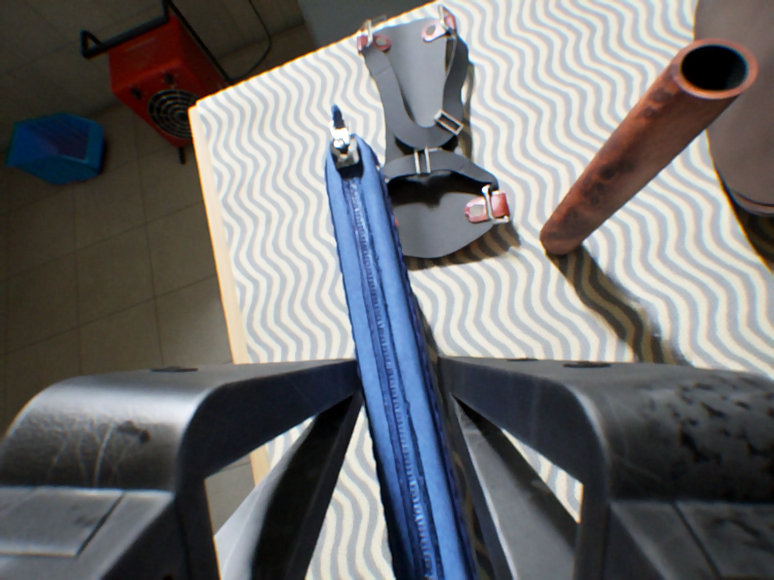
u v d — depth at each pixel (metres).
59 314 1.248
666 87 0.095
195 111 0.293
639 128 0.108
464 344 0.206
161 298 1.191
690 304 0.191
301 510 0.059
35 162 1.276
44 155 1.401
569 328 0.198
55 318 1.246
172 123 1.171
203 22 1.295
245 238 0.251
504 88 0.246
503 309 0.207
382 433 0.079
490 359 0.070
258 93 0.278
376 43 0.260
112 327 1.195
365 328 0.086
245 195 0.261
